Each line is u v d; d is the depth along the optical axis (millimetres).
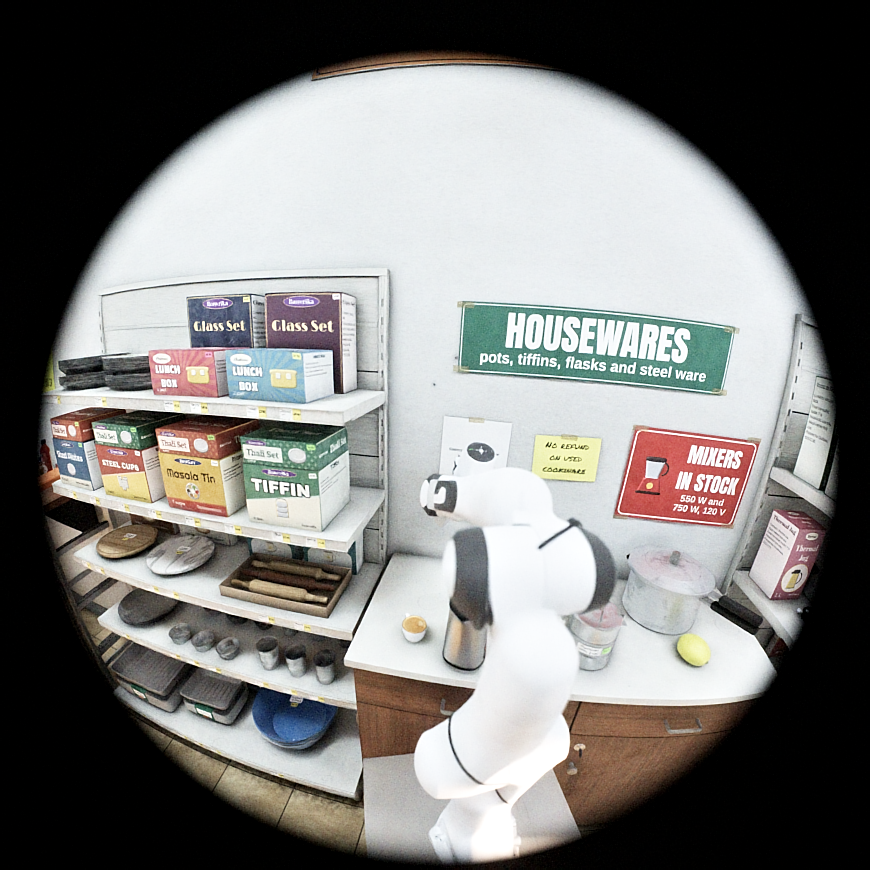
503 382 1050
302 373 800
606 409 1028
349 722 1346
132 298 1120
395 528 1262
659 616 929
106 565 1110
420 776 458
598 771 872
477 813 500
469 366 1045
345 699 1084
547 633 372
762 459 992
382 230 967
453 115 843
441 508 662
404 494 1215
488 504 486
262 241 1022
